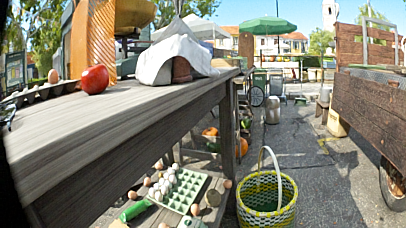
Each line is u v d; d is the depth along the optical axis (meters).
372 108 0.761
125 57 0.455
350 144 1.482
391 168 0.615
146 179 0.699
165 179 0.719
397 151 0.441
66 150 0.053
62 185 0.057
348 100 1.132
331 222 0.668
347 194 0.835
